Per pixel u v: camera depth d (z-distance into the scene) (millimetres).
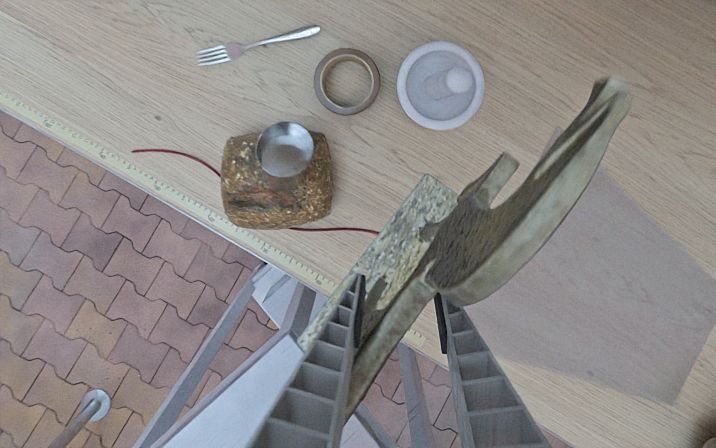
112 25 561
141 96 559
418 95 536
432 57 514
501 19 566
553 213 86
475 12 566
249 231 556
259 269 1328
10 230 1439
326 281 555
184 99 560
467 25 566
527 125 563
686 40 568
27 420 1425
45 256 1438
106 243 1441
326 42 563
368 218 558
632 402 556
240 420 557
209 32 562
